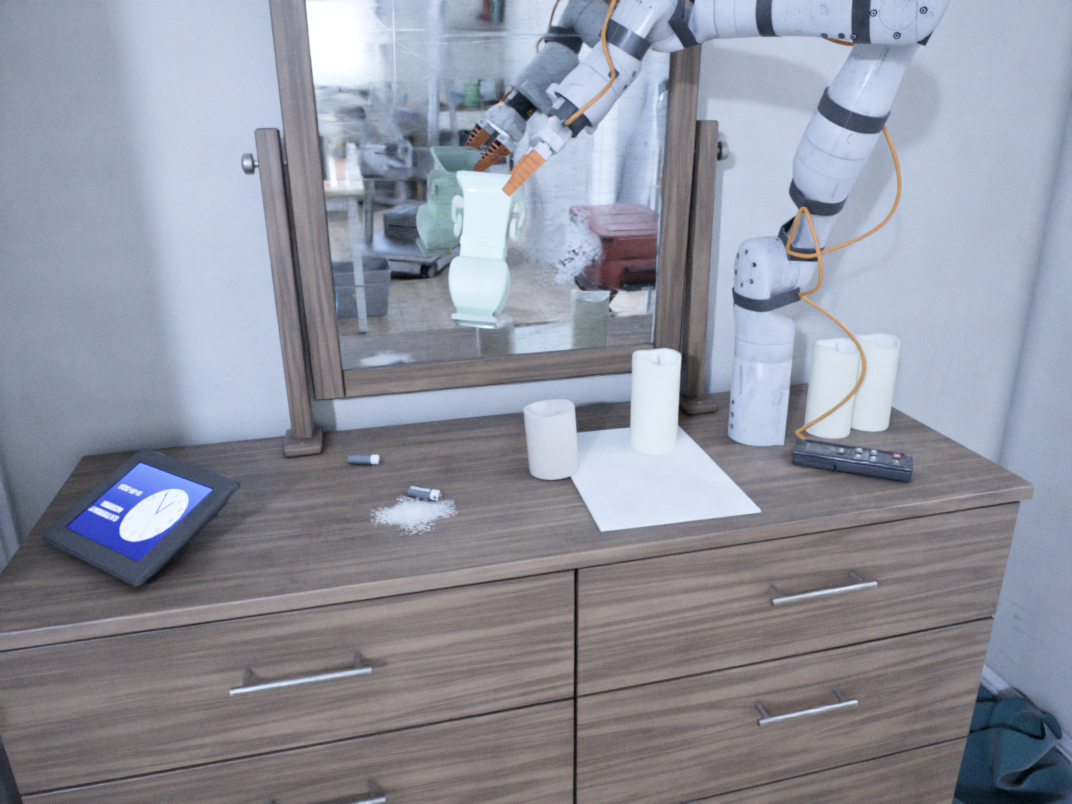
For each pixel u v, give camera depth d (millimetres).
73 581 931
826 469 1196
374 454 1264
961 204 1540
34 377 1233
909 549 1132
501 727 1057
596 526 1043
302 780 1007
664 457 1233
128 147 1161
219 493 991
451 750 1049
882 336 1338
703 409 1409
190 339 1273
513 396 1443
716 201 1414
